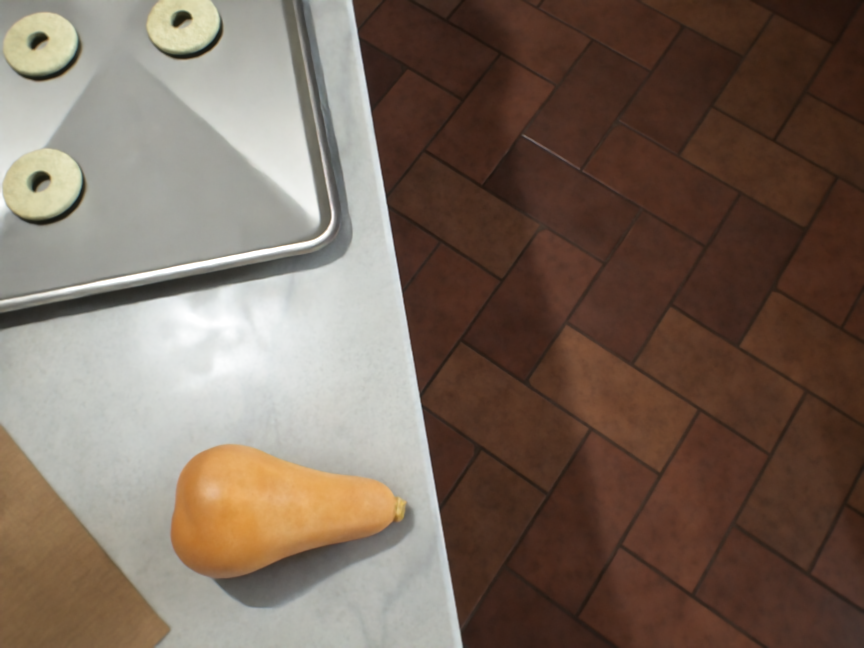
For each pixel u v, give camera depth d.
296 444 0.428
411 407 0.434
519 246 1.434
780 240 1.433
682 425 1.325
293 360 0.444
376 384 0.439
